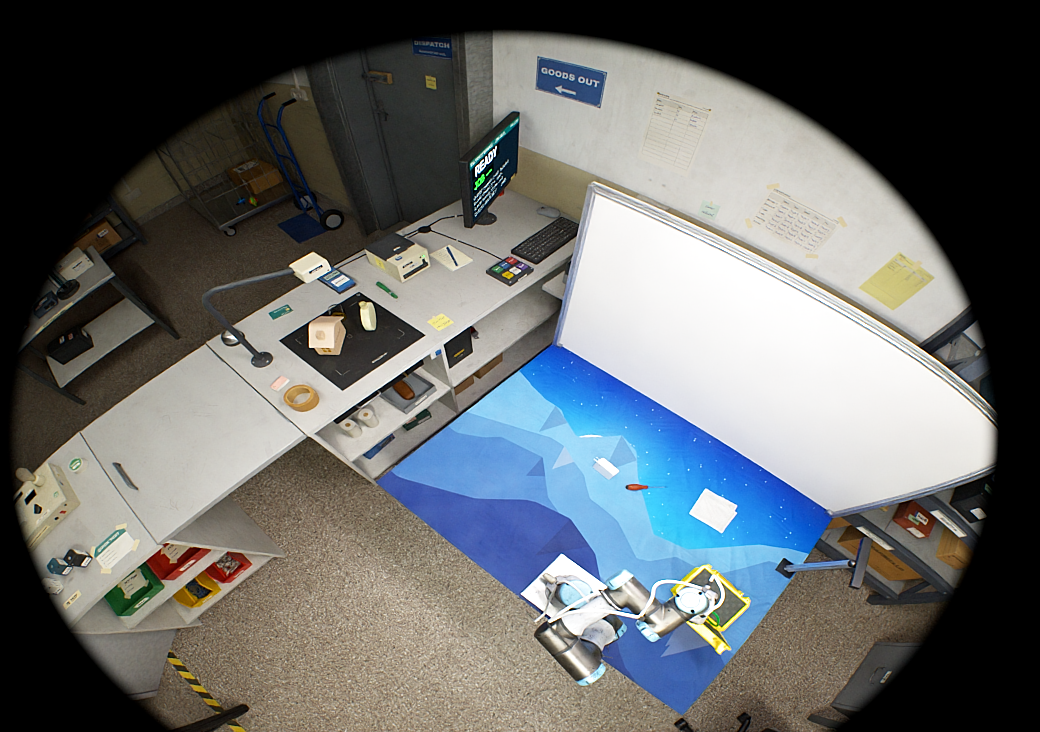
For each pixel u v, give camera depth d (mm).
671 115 1190
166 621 1674
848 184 1012
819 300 849
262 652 1837
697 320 1164
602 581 1326
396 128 2329
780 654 1840
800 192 1141
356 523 2129
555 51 1192
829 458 1230
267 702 1733
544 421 1583
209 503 1224
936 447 918
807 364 1027
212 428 1337
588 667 866
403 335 1508
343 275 1600
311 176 3112
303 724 1696
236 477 1262
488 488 1463
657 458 1519
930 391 829
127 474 1259
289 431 1334
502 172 1610
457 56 1297
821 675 1782
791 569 1295
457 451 1525
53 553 1127
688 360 1322
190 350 2623
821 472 1303
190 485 1247
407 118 2198
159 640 1729
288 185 3203
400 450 2196
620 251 1140
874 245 1108
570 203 1796
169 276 2952
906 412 918
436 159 2365
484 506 1434
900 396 899
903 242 1028
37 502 1134
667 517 1421
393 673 1814
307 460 2282
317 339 1382
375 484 2191
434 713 1739
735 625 1259
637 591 868
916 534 1491
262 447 1308
